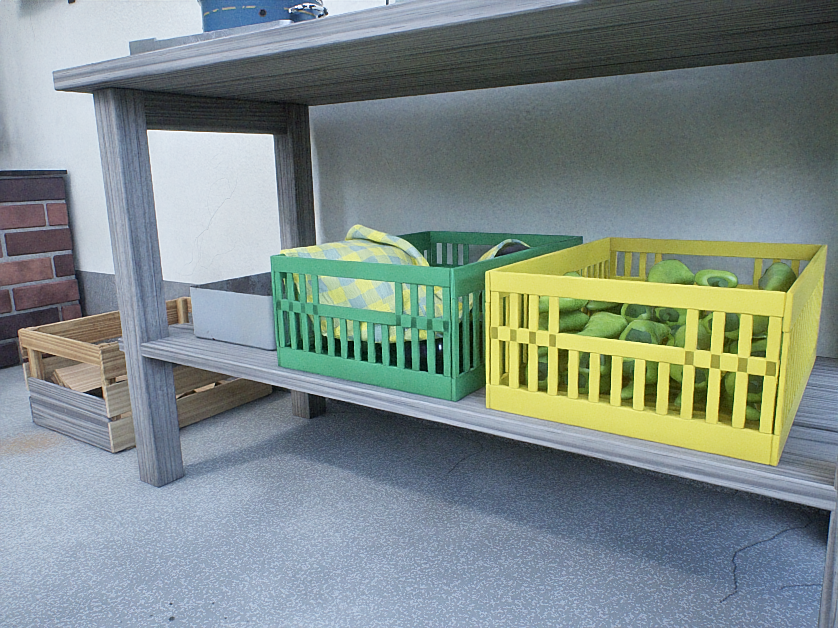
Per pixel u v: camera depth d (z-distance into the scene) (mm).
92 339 1574
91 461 1285
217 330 1101
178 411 1423
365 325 858
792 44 810
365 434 1383
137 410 1156
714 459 623
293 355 936
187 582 895
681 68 987
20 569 935
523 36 715
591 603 831
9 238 1903
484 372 846
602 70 987
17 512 1095
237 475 1209
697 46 804
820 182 942
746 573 884
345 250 992
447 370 791
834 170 930
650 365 713
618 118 1082
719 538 968
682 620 796
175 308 1754
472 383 822
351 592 865
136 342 1118
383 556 944
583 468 1202
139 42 953
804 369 774
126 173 1059
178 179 1742
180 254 1798
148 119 1094
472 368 823
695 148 1026
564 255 905
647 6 593
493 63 900
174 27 1640
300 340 985
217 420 1483
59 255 2028
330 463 1249
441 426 1407
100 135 1064
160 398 1151
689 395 636
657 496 1095
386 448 1311
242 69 892
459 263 1305
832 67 909
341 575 902
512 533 995
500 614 815
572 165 1140
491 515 1048
